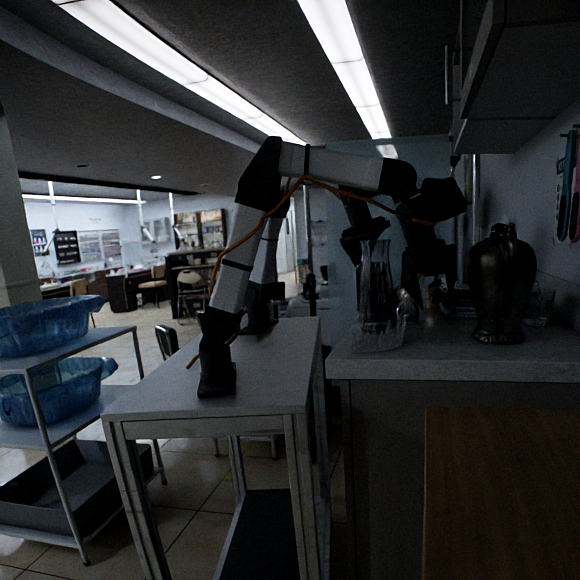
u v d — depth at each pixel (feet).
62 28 7.084
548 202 3.958
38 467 6.393
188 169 20.056
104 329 6.220
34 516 5.300
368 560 3.176
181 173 20.955
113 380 13.043
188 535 5.885
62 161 14.749
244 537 4.522
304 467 2.621
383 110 14.061
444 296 3.783
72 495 6.247
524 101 3.115
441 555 1.054
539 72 2.509
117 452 2.597
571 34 2.008
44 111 9.538
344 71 9.836
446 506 1.247
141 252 37.913
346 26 7.512
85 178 21.325
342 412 2.802
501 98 3.058
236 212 2.505
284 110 13.494
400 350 2.811
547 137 3.845
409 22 7.768
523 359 2.522
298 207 34.342
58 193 24.790
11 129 10.527
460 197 2.496
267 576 3.966
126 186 24.880
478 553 1.050
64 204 29.659
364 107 13.032
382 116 14.315
